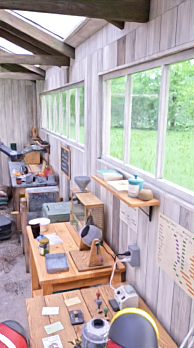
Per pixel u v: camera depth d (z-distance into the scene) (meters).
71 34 2.624
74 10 1.420
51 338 1.452
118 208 2.098
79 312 1.619
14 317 2.711
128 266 1.984
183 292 1.377
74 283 1.943
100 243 1.963
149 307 1.721
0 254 3.870
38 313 1.633
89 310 1.660
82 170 2.973
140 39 1.641
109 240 2.318
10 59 3.032
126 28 1.805
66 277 1.864
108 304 1.713
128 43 1.790
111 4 1.463
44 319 1.587
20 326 0.781
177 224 1.391
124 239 2.025
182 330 1.403
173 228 1.426
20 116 6.085
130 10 1.496
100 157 2.504
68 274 1.893
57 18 2.504
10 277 3.349
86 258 2.055
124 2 1.479
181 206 1.355
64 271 1.914
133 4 1.494
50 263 2.017
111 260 2.071
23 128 6.155
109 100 2.420
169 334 1.522
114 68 2.020
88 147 2.723
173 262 1.443
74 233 2.511
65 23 2.540
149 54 1.555
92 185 2.671
